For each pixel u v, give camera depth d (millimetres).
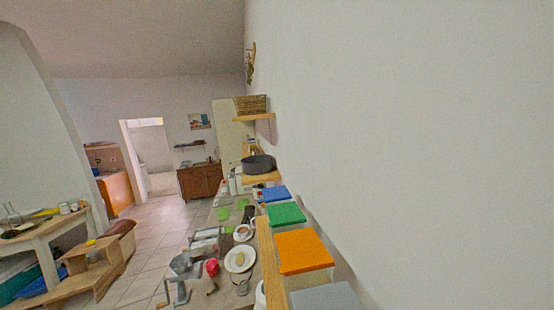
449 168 147
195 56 2732
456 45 137
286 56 533
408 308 216
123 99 3620
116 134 3723
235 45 2487
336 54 274
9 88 1989
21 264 2075
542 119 110
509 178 122
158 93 3682
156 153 6527
